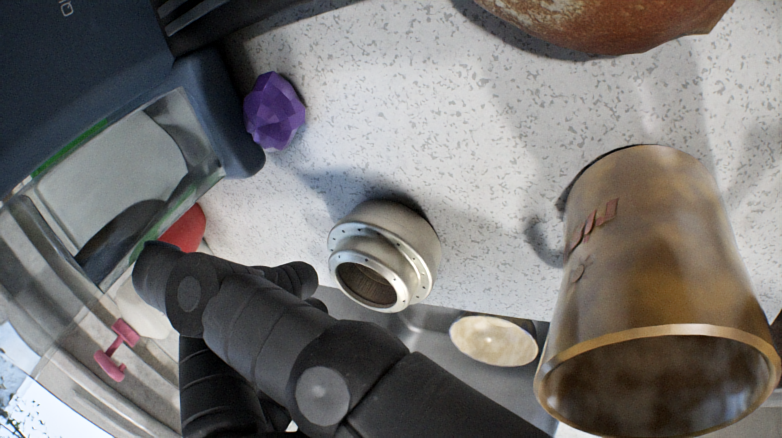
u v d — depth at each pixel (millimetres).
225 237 339
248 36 167
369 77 158
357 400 63
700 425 87
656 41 70
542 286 202
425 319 692
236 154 194
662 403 107
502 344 597
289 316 77
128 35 133
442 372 71
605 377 125
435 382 66
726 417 77
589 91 121
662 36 67
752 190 106
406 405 60
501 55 127
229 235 332
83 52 114
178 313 85
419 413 59
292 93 173
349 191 217
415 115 163
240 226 309
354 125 181
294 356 71
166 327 326
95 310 342
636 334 69
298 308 81
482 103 145
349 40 149
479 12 119
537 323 560
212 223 332
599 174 127
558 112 133
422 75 147
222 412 75
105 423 385
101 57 123
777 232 108
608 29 69
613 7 61
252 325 76
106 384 336
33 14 84
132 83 144
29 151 101
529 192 165
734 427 1184
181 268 88
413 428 57
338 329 74
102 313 351
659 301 70
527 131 145
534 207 169
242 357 75
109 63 128
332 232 207
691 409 94
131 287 309
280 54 168
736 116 94
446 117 157
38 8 85
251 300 80
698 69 92
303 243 280
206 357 93
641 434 104
